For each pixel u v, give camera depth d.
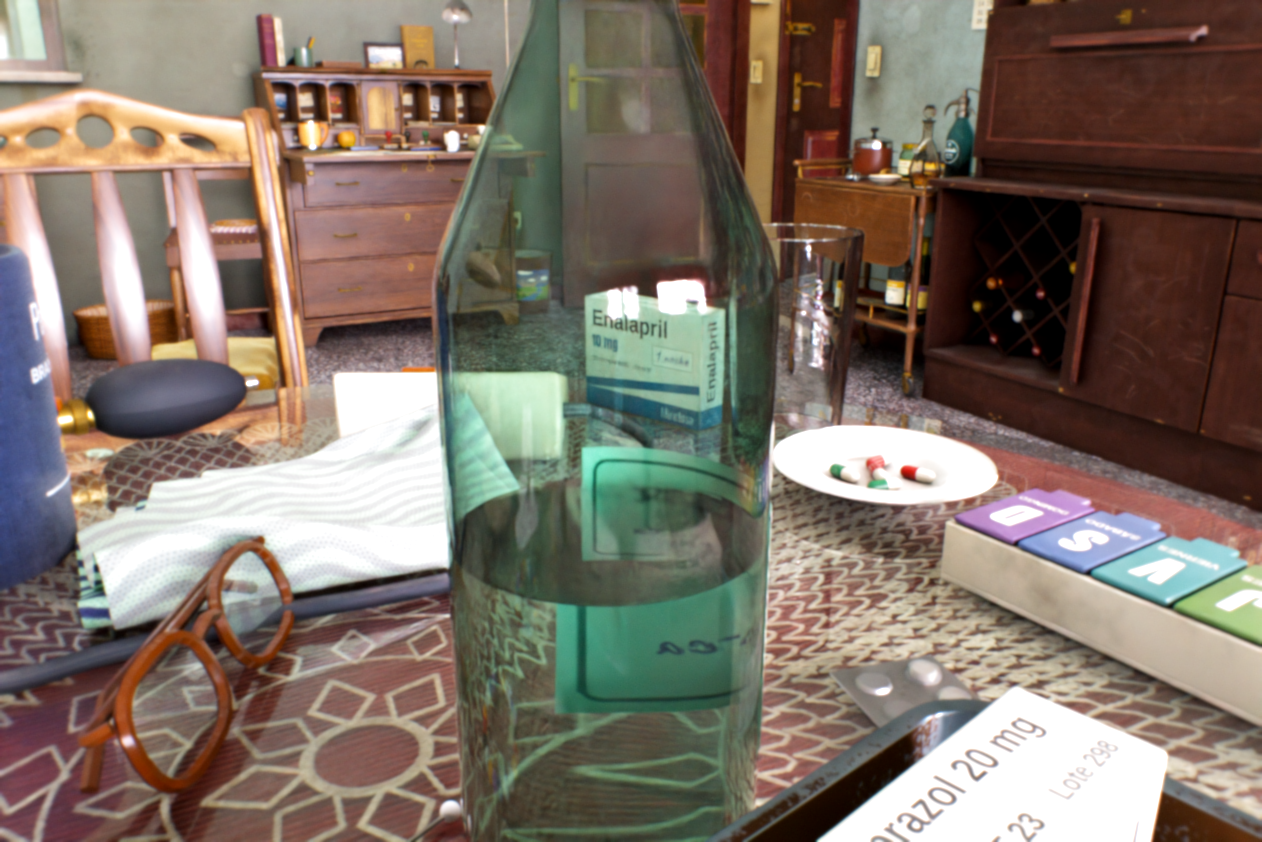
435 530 0.432
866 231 3.420
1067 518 0.422
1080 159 2.874
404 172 4.074
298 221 3.922
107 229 1.136
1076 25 2.822
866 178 3.696
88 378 3.597
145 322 1.165
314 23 4.192
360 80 4.158
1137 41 2.644
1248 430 2.414
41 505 0.432
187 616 0.342
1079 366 2.798
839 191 3.508
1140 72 2.679
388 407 0.555
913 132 3.810
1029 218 3.231
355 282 4.097
